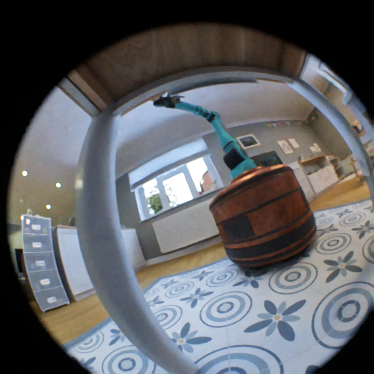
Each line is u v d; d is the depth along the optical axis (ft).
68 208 6.962
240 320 0.726
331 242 0.949
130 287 0.368
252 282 1.313
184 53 0.286
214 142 7.190
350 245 0.566
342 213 1.288
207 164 7.683
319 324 0.226
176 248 6.177
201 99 4.510
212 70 0.458
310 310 0.402
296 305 0.554
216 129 2.453
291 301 0.635
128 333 0.249
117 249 0.400
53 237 1.813
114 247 0.388
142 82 0.489
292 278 0.934
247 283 1.346
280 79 0.440
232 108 5.611
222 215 1.787
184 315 1.057
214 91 4.074
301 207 1.238
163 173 6.931
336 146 4.651
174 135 6.782
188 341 0.603
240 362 0.270
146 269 5.422
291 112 5.947
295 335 0.286
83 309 1.069
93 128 0.409
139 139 5.808
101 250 0.315
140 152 6.934
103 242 0.339
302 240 1.156
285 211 1.237
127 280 0.373
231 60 0.400
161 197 7.781
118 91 0.454
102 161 0.429
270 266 1.489
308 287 0.646
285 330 0.384
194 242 6.105
